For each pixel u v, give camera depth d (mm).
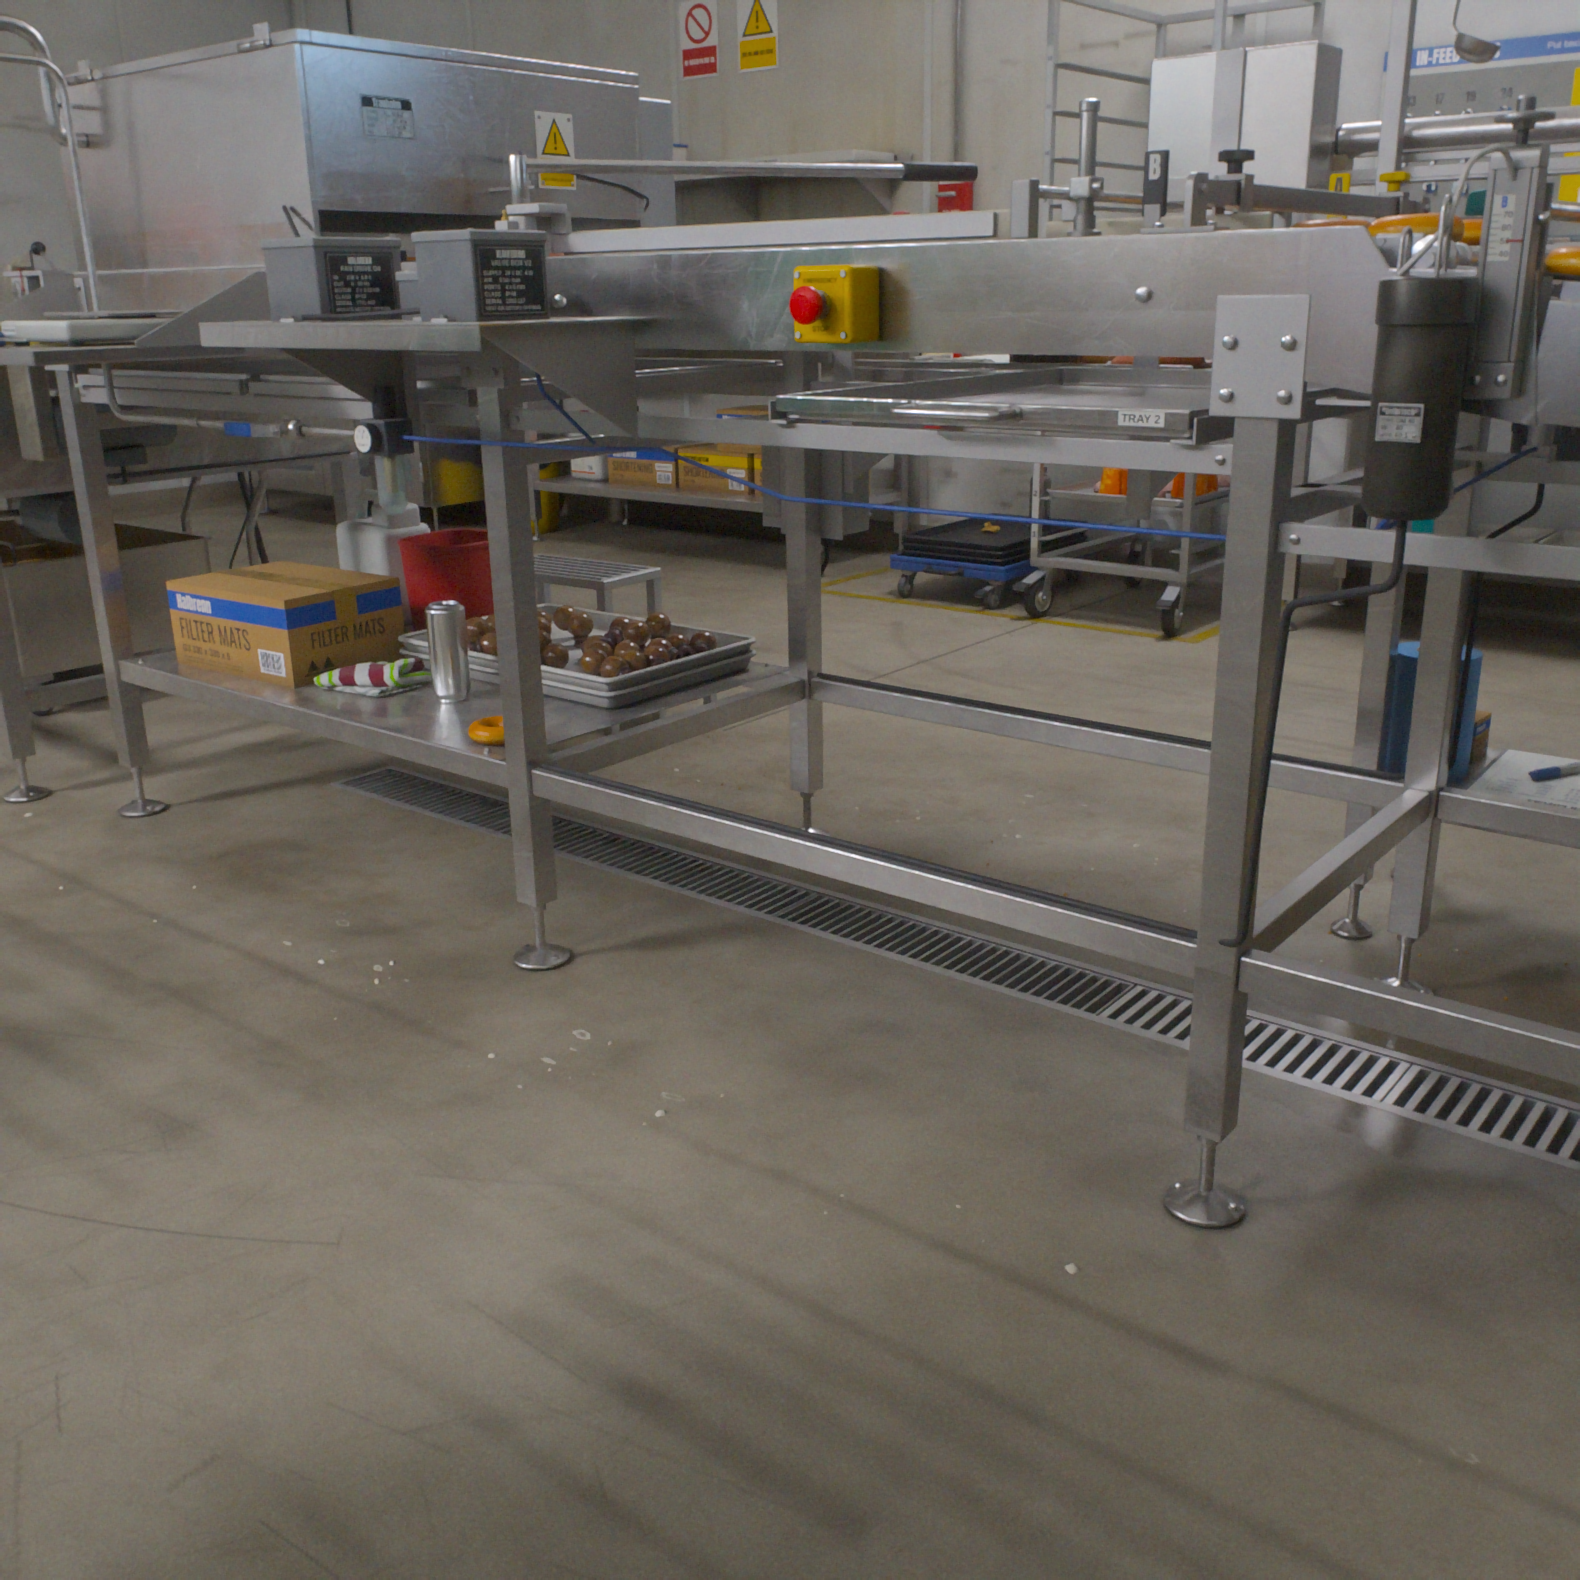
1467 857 2709
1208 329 1417
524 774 2232
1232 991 1583
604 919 2504
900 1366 1455
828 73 5584
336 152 2236
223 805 3098
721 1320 1524
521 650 2178
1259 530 1439
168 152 2412
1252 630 1468
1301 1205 1698
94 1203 1740
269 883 2682
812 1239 1652
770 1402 1411
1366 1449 1342
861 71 5495
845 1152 1817
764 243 1790
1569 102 4129
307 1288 1584
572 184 2590
